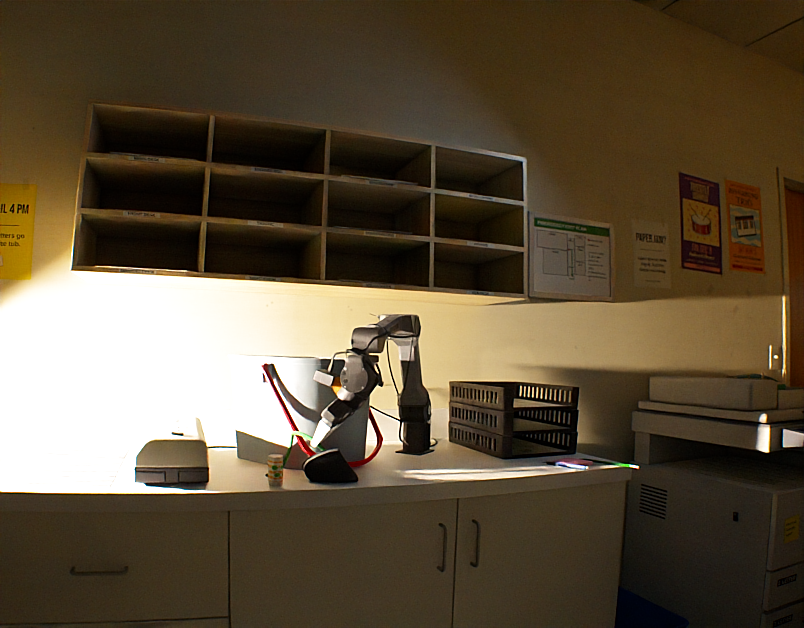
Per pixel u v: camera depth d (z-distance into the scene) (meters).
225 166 1.421
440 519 1.251
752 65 2.610
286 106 1.784
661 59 2.367
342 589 1.169
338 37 1.852
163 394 1.628
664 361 2.276
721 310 2.414
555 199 2.117
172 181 1.527
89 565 1.003
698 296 2.363
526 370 2.041
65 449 1.386
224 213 1.703
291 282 1.468
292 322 1.766
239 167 1.433
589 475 1.374
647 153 2.297
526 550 1.324
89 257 1.470
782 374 2.564
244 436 1.418
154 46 1.648
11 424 1.477
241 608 1.096
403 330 1.405
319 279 1.497
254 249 1.730
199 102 1.692
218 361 1.686
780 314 2.573
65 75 1.555
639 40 2.327
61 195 1.547
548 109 2.128
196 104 1.689
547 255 2.084
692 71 2.436
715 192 2.437
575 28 2.202
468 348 1.965
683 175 2.366
